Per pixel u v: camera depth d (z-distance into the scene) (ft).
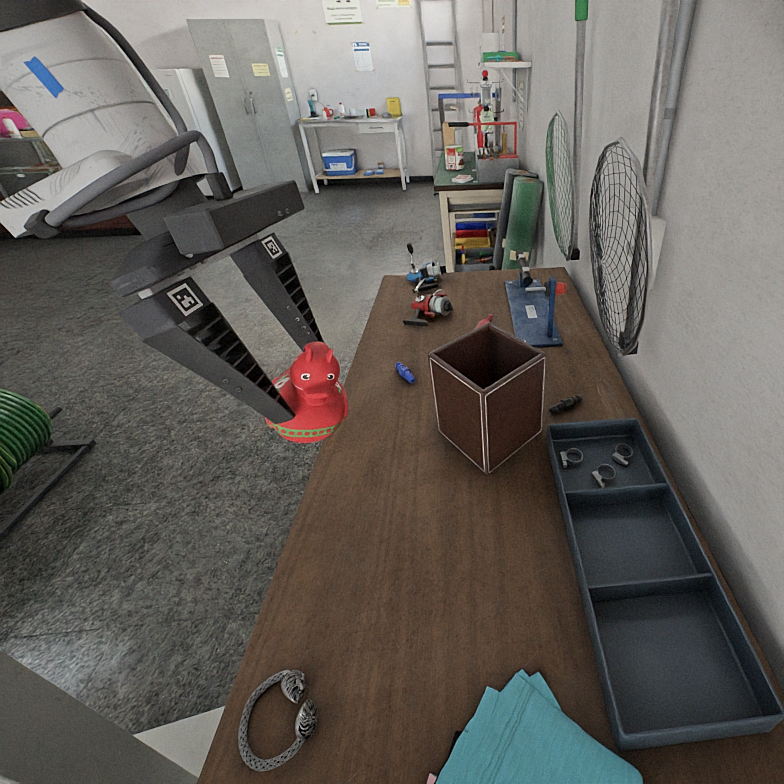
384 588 1.592
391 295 3.634
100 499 5.094
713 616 1.490
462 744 1.186
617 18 2.564
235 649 3.761
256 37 14.623
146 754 2.512
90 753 2.150
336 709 1.293
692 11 1.696
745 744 1.216
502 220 5.916
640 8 2.233
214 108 16.473
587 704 1.296
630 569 1.632
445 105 16.821
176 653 3.740
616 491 1.831
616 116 2.672
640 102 2.299
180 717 3.370
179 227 0.836
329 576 1.632
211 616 3.990
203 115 15.753
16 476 5.399
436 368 1.980
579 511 1.846
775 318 1.357
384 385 2.607
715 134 1.627
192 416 6.296
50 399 6.660
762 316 1.418
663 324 2.168
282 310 1.294
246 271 1.235
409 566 1.661
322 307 9.117
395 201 16.243
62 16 0.801
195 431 6.034
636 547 1.706
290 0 15.232
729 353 1.615
